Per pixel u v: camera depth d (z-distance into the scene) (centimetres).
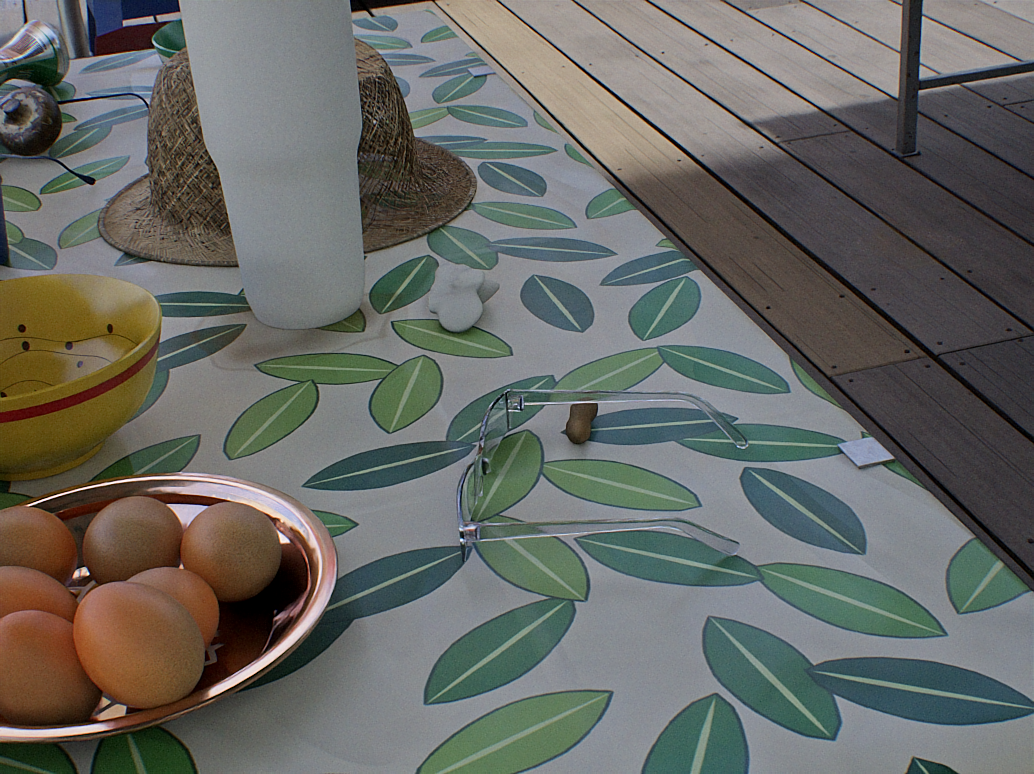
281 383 93.6
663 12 444.1
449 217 114.2
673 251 106.6
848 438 83.6
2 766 65.2
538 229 111.7
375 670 69.1
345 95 94.1
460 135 130.6
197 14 90.5
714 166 332.5
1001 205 303.4
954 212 302.2
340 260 98.3
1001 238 290.2
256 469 85.0
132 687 62.4
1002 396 239.2
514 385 91.4
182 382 94.6
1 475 85.4
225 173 95.7
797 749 62.8
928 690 65.4
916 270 280.5
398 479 83.1
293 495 82.4
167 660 62.4
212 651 70.9
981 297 269.3
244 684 64.4
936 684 65.7
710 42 412.1
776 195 315.9
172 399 92.8
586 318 98.5
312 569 71.6
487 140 129.1
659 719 64.9
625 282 102.8
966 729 63.2
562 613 71.8
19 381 92.0
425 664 69.2
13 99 131.6
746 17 430.4
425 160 124.5
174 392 93.6
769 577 73.1
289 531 75.1
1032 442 228.9
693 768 62.2
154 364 86.1
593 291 101.9
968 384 244.4
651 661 68.3
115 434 89.6
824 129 347.6
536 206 115.5
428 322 99.5
